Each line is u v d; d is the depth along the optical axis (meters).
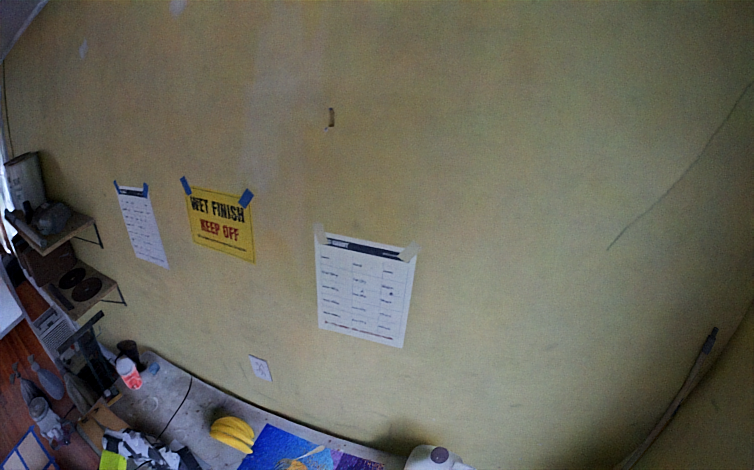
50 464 0.967
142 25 0.593
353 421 1.027
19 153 1.225
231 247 0.805
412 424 0.937
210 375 1.232
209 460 0.901
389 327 0.760
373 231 0.660
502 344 0.691
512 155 0.514
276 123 0.617
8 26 0.631
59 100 0.833
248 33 0.544
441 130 0.533
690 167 0.396
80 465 1.096
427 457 0.781
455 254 0.628
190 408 1.089
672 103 0.368
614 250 0.518
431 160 0.562
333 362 0.891
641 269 0.511
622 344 0.594
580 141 0.464
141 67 0.650
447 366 0.770
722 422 0.375
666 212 0.449
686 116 0.364
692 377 0.507
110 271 1.175
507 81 0.463
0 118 1.206
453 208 0.589
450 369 0.772
